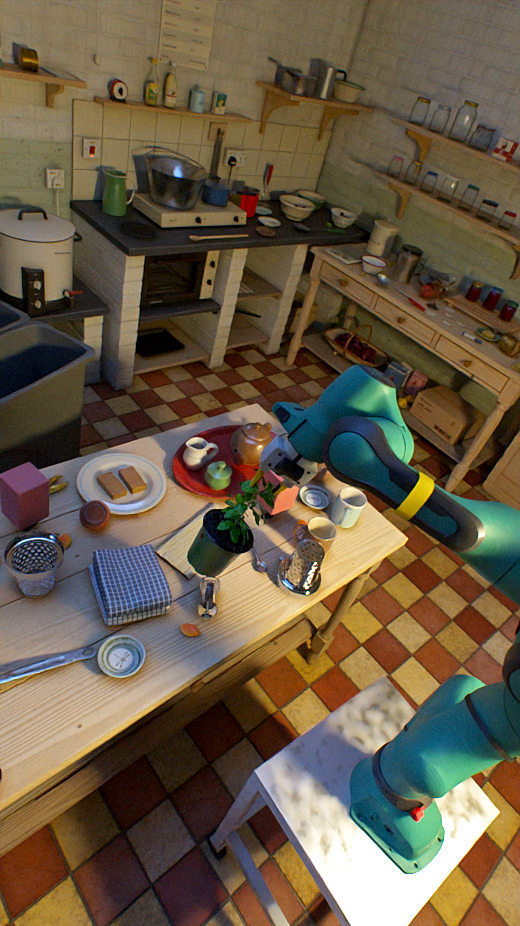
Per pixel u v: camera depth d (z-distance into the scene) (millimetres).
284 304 3557
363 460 756
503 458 3033
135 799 1621
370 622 2305
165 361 3255
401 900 1065
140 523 1413
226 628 1242
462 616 2446
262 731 1858
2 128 2410
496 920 1610
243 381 3476
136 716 1059
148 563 1249
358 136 3476
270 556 1432
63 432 1868
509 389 2630
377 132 3372
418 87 3105
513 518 744
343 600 1803
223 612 1272
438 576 2601
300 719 1920
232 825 1369
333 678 2069
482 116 2901
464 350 2748
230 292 3169
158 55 2627
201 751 1767
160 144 2907
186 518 1463
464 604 2502
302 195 3710
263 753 1805
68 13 2301
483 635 2393
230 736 1821
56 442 1858
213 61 2818
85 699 1054
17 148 2495
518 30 2672
